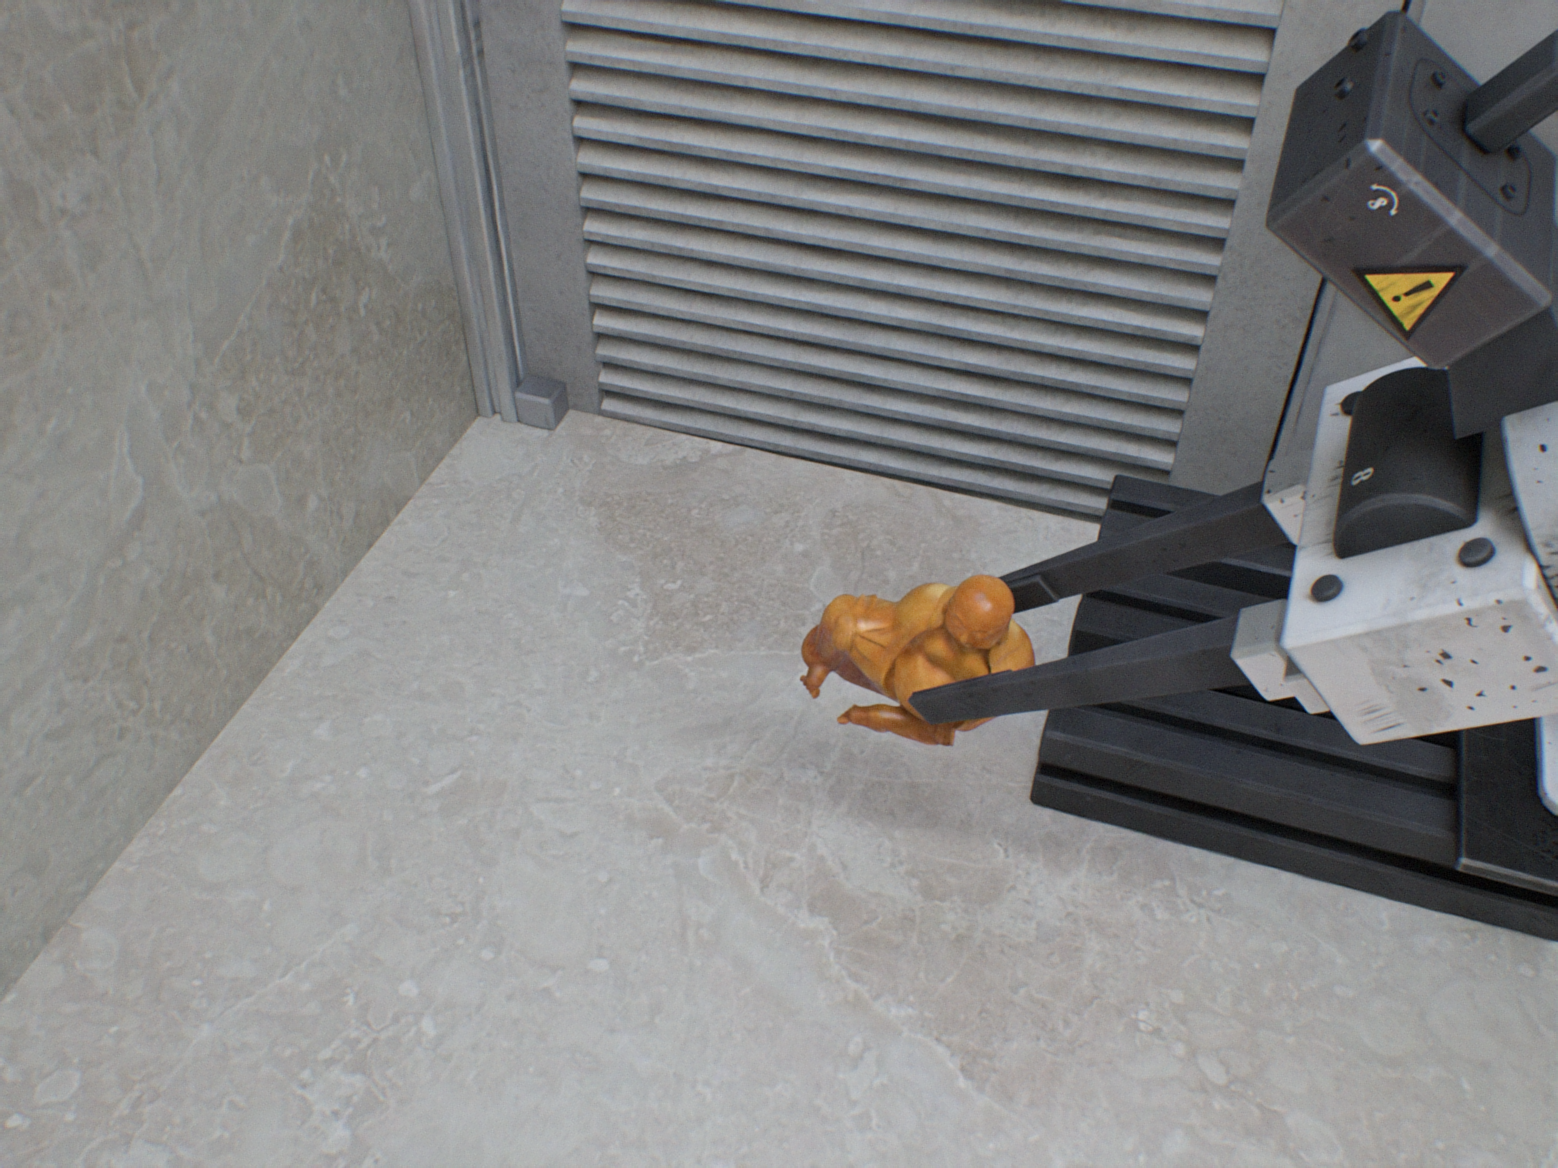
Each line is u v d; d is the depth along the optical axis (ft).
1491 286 0.763
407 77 1.883
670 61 3.045
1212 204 2.926
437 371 2.133
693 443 2.244
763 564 2.048
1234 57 2.690
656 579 2.024
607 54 3.075
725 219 3.255
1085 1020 1.540
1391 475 0.911
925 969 1.583
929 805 1.744
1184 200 2.937
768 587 2.014
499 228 2.084
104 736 1.609
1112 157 2.909
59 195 1.370
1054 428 3.384
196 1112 1.460
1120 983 1.572
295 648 1.924
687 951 1.597
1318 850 1.637
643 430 2.267
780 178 3.175
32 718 1.495
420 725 1.829
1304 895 1.655
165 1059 1.501
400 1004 1.548
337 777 1.768
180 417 1.609
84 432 1.473
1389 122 0.742
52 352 1.407
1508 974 1.583
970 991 1.564
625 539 2.084
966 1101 1.473
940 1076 1.493
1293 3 2.589
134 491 1.564
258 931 1.612
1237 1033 1.530
